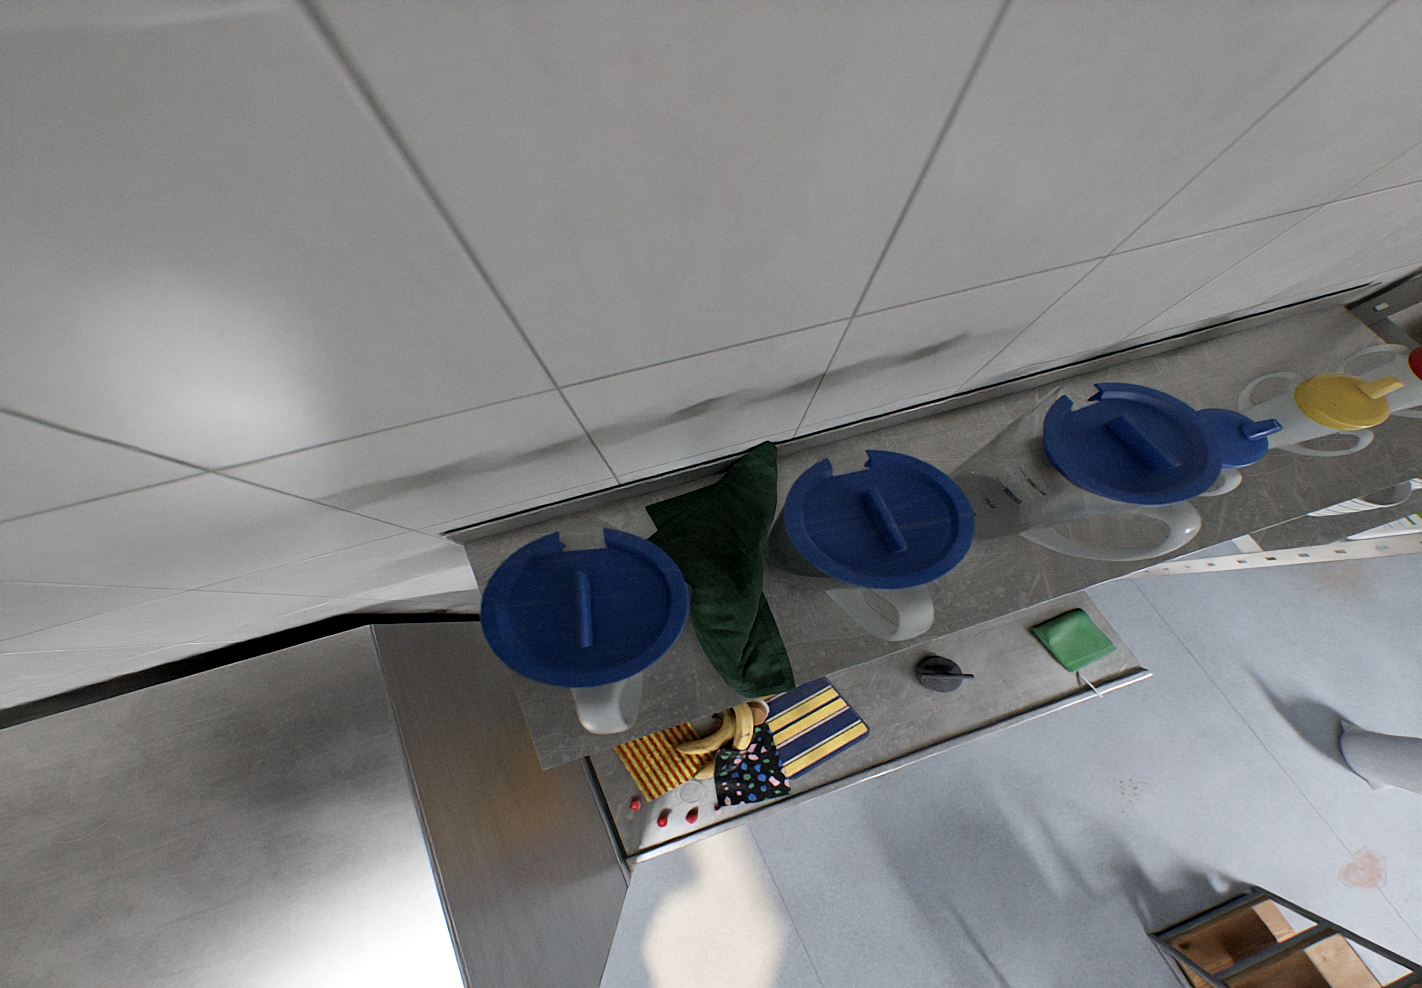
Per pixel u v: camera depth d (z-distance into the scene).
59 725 0.577
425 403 0.248
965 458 0.531
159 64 0.103
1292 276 0.470
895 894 1.746
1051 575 0.488
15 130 0.106
